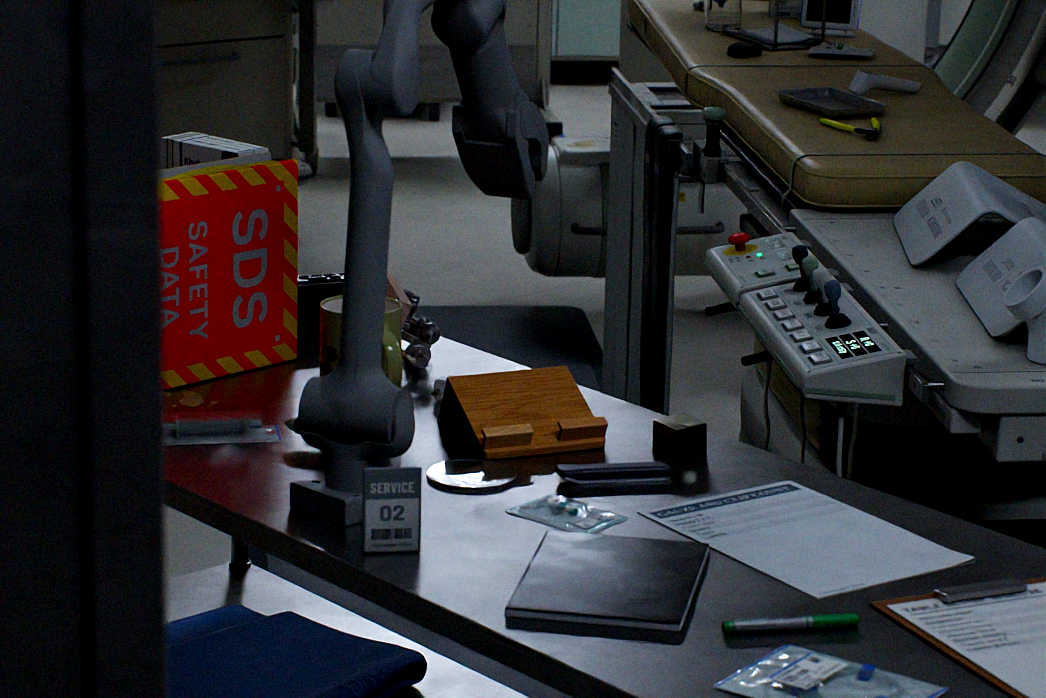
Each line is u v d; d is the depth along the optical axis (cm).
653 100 689.0
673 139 538.4
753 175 522.7
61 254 133.2
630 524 297.0
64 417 135.4
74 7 130.4
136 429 138.0
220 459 314.7
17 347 132.9
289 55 767.2
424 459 316.4
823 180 473.9
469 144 320.5
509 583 279.2
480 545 289.6
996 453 382.2
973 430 382.9
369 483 284.1
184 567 527.3
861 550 290.6
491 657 267.7
